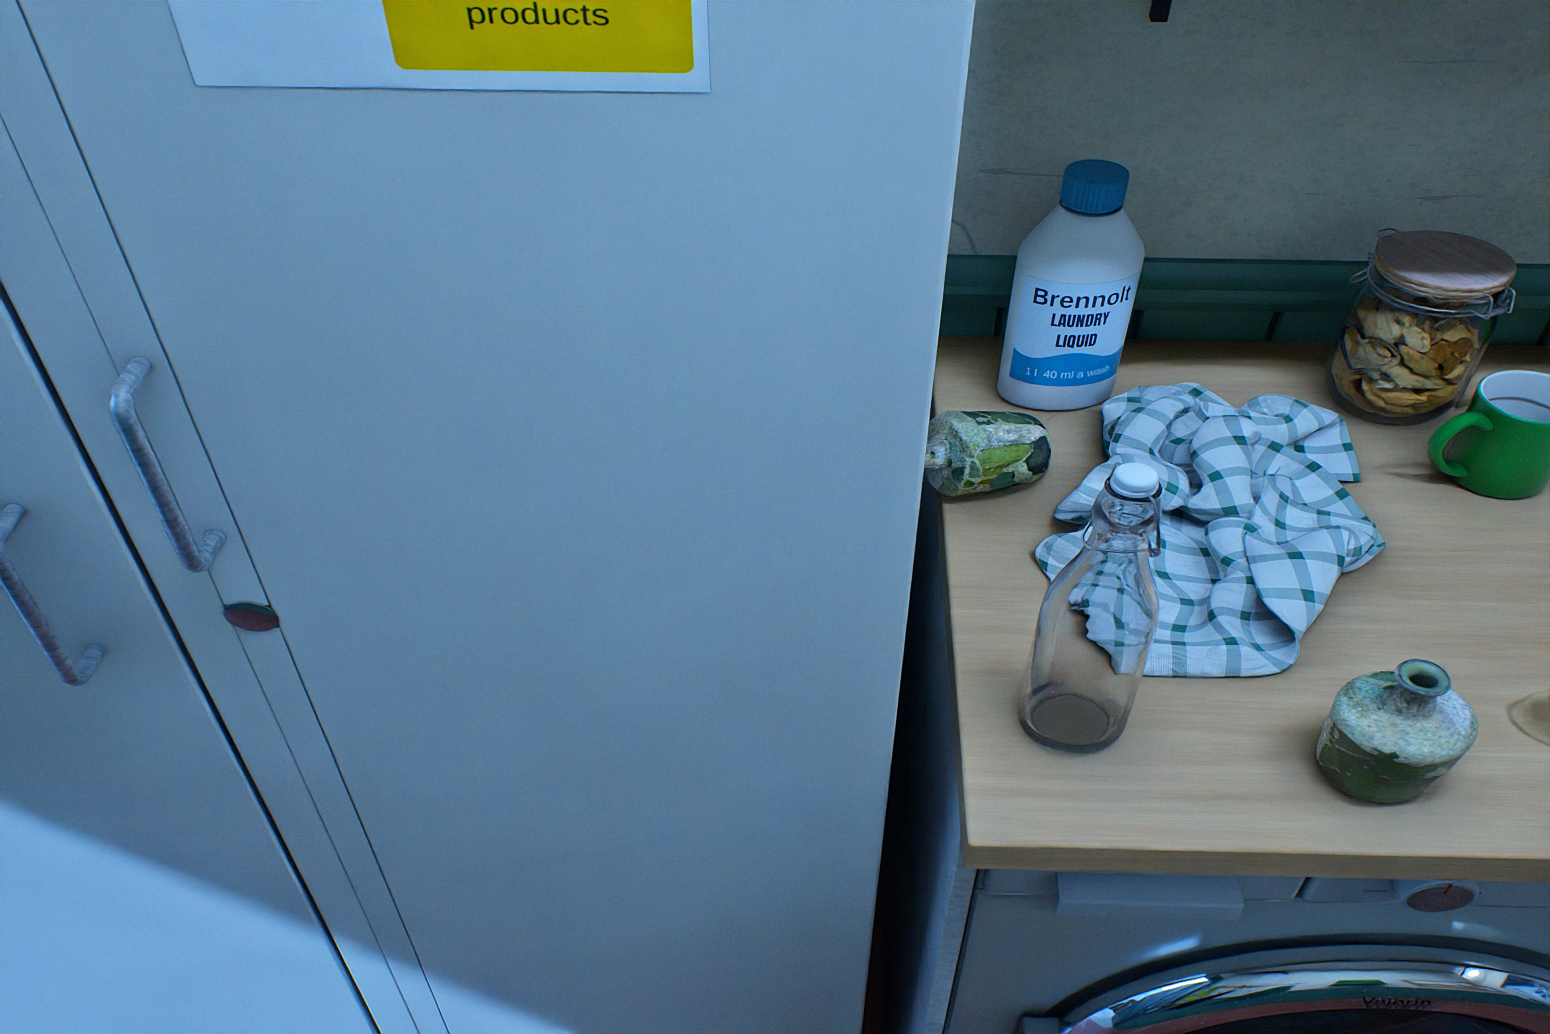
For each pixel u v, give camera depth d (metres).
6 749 0.991
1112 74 1.152
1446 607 1.067
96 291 0.685
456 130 0.614
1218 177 1.221
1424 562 1.106
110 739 0.978
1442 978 1.077
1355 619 1.057
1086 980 1.168
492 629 0.874
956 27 0.572
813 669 0.896
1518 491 1.155
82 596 0.861
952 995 1.202
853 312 0.682
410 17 0.575
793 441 0.747
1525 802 0.926
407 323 0.695
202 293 0.684
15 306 0.694
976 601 1.071
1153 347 1.339
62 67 0.597
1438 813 0.919
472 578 0.838
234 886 1.131
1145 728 0.974
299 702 0.938
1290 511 1.118
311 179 0.634
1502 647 1.035
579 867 1.093
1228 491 1.090
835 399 0.724
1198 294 1.283
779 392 0.722
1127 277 1.158
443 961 1.222
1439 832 0.907
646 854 1.075
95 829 1.070
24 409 0.745
